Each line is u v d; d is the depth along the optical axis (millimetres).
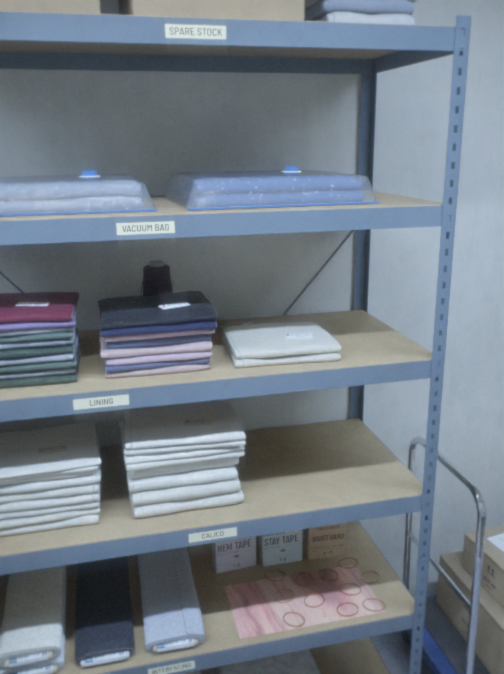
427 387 2259
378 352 1671
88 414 1992
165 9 1302
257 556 2092
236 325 1930
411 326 2177
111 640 1687
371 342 1754
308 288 2050
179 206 1524
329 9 1450
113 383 1473
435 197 2068
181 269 1936
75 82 1728
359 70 1882
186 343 1526
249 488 1762
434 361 1614
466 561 2242
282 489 1755
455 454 2368
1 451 1599
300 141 1915
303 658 2085
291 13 1366
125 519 1622
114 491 1754
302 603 1876
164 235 1371
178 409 1768
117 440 2038
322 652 2198
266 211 1413
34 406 1406
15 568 1500
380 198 1682
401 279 2119
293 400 2147
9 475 1492
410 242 2091
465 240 2136
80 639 1698
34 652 1610
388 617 1818
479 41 1961
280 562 2051
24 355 1424
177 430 1626
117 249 1875
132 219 1346
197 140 1844
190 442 1578
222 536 1609
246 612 1842
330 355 1594
